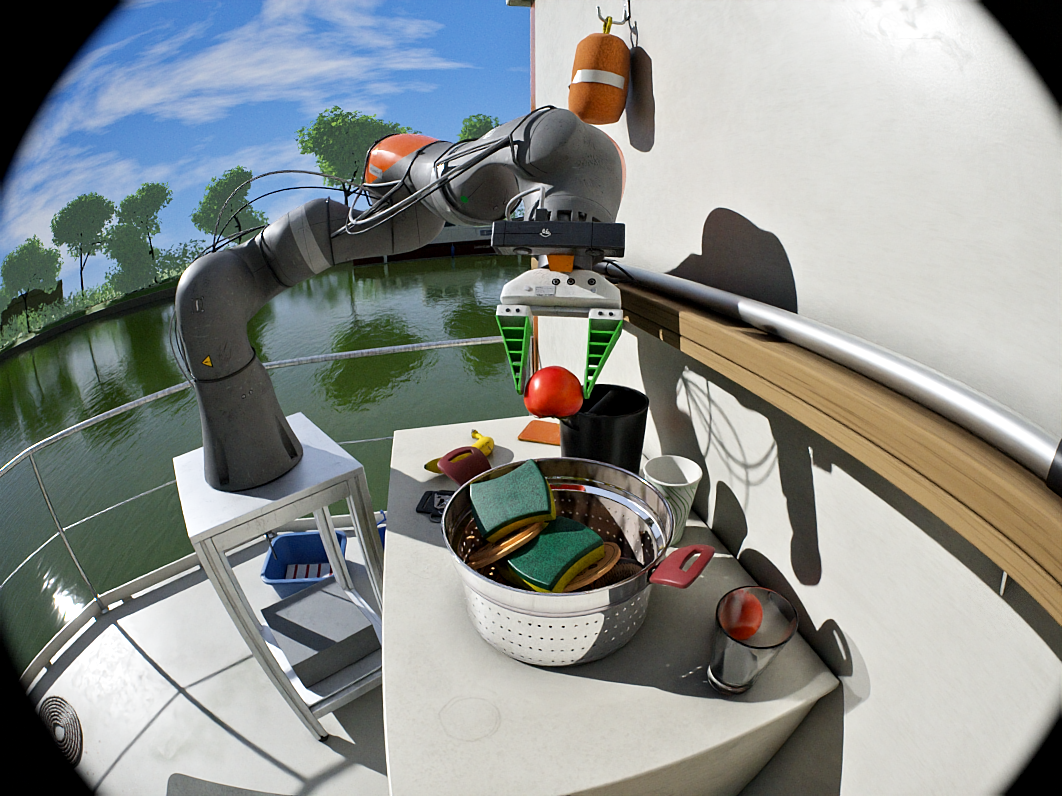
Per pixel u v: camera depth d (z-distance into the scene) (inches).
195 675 38.42
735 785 19.08
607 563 18.37
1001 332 8.06
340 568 49.77
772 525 20.25
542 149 17.42
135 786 18.39
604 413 27.55
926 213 9.91
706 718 14.31
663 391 30.59
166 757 25.39
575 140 17.38
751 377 12.35
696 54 19.23
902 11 6.75
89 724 21.81
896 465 7.50
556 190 18.09
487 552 19.17
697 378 26.16
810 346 14.09
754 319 16.86
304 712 33.27
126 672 33.77
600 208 18.28
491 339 65.12
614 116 27.05
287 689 31.57
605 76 25.02
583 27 32.74
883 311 12.75
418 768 12.43
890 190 11.10
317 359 59.45
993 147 6.33
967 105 6.55
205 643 43.76
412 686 16.00
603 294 17.71
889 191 11.16
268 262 27.83
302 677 35.51
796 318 14.77
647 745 13.49
